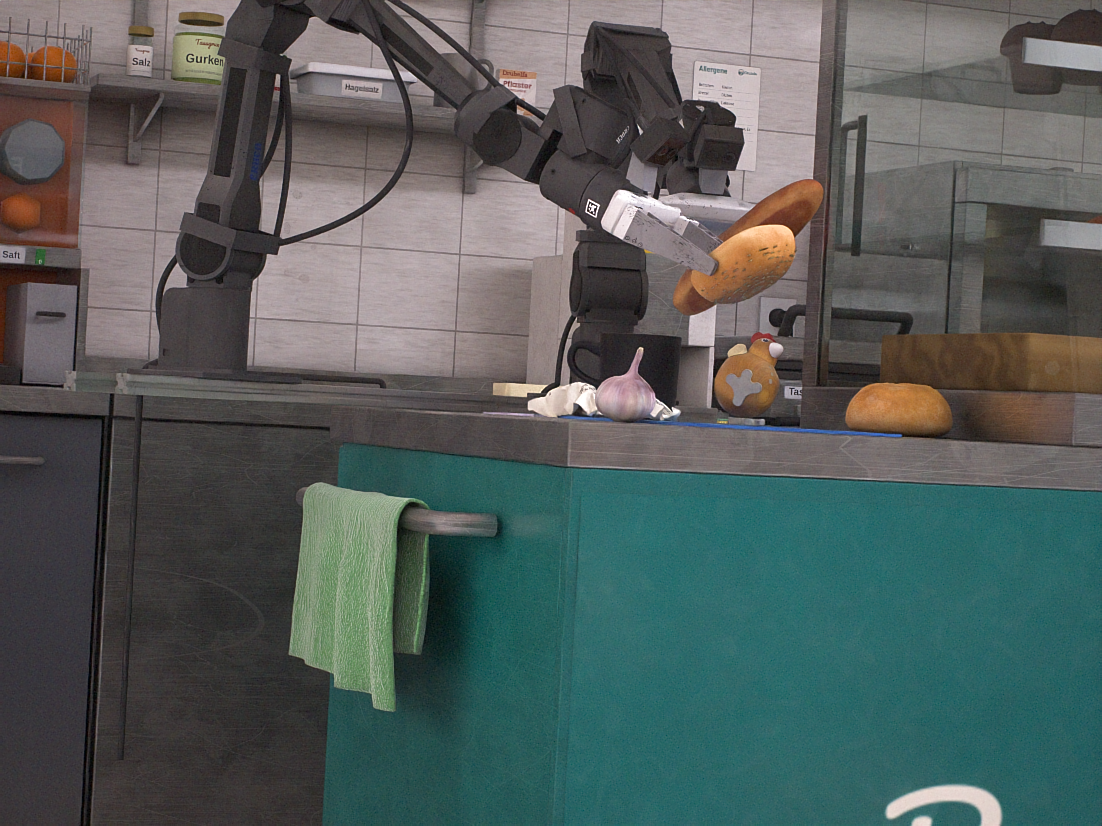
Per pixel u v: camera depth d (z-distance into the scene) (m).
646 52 2.850
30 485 3.919
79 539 3.948
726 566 2.167
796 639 2.193
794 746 2.195
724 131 2.530
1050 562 2.285
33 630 3.925
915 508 2.233
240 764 4.049
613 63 2.840
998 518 2.264
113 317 4.622
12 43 4.251
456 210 4.858
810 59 5.126
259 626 4.055
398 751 2.517
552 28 4.921
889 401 2.436
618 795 2.136
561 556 2.128
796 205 2.404
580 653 2.120
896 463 2.226
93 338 4.610
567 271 4.650
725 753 2.171
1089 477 2.298
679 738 2.155
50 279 4.338
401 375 4.801
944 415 2.460
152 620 3.992
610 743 2.132
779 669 2.188
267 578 4.059
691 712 2.159
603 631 2.127
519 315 4.910
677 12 5.017
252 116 2.505
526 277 4.913
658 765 2.148
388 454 2.597
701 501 2.158
